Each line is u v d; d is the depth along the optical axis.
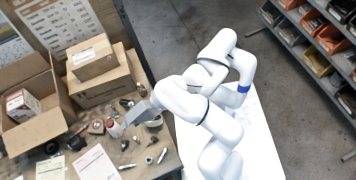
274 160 1.202
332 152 1.813
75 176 1.108
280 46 2.388
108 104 1.285
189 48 2.537
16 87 1.221
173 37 2.649
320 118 1.964
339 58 1.580
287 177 1.773
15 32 1.110
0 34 1.084
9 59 1.202
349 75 1.495
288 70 2.236
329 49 1.578
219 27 2.630
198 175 1.215
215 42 0.916
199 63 0.901
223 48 0.908
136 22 2.853
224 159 0.788
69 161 1.149
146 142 1.145
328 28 1.609
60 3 1.099
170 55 2.524
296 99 2.079
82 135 1.212
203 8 2.818
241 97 1.058
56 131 1.082
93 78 1.196
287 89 2.139
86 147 1.175
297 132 1.933
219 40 0.919
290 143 1.897
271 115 2.036
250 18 2.634
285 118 2.006
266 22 2.163
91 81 1.188
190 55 2.487
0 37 1.094
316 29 1.637
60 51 1.295
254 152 1.235
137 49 1.495
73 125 1.249
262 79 2.225
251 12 2.678
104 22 1.267
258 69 2.286
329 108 1.995
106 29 1.304
